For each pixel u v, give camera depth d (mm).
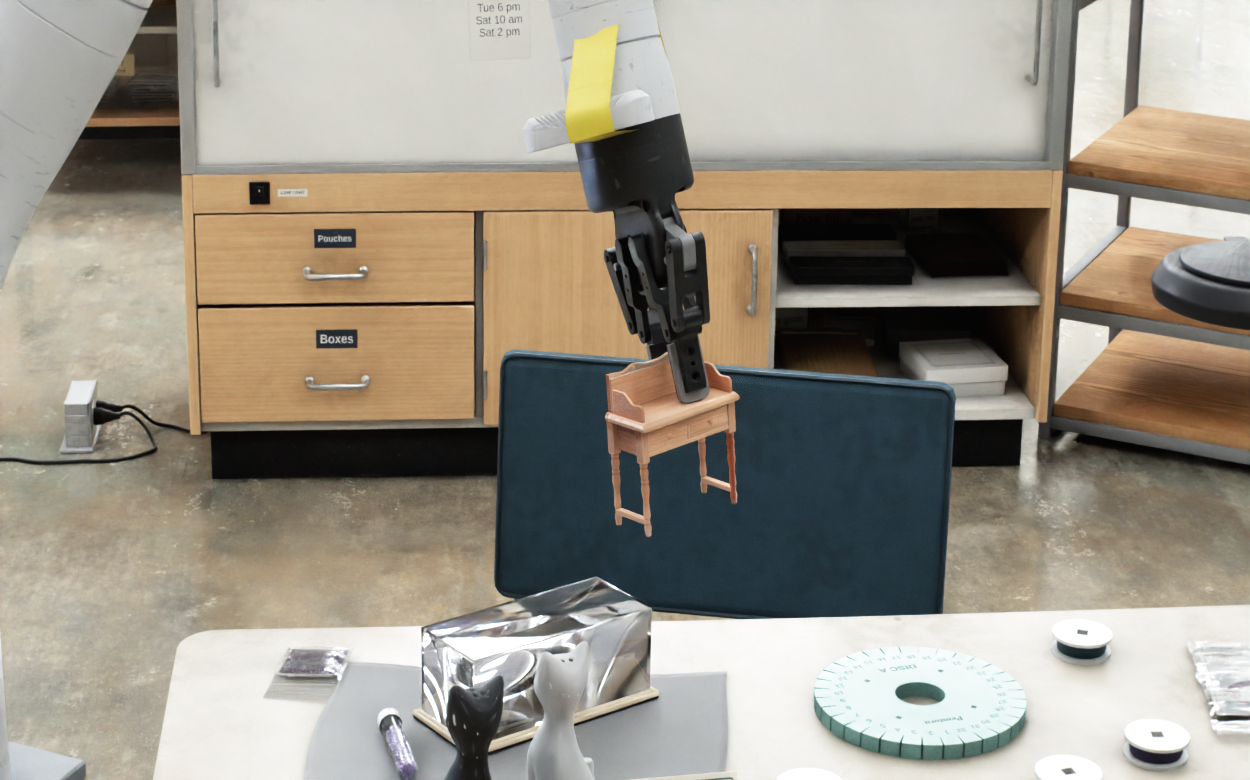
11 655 3563
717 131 4101
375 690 1714
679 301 1619
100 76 1422
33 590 3778
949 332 4516
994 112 4134
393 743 1617
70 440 4327
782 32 4063
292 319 4104
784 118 4105
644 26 1633
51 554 3908
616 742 1649
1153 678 1756
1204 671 1753
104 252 5476
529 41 4012
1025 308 4349
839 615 2116
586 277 4128
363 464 4241
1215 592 3850
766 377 2099
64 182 6031
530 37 4011
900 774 1619
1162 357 4709
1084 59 7609
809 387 2092
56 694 3450
